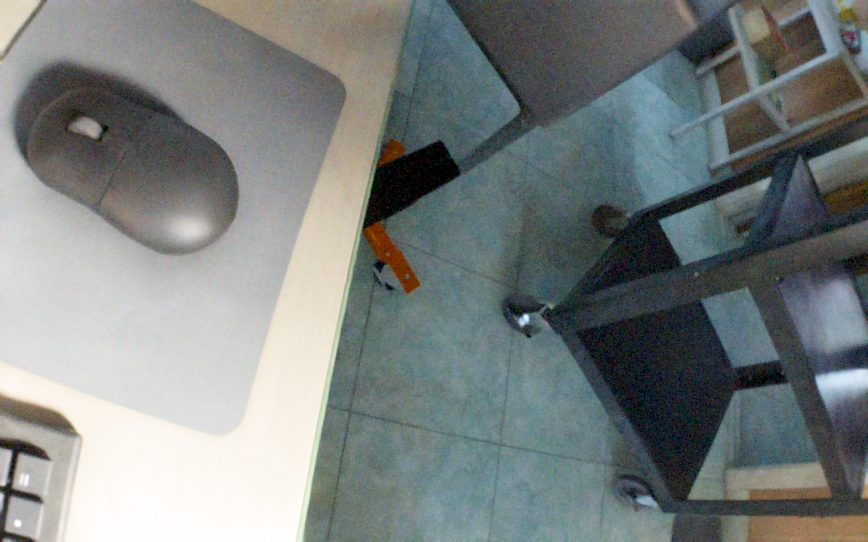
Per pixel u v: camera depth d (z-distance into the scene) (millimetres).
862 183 1794
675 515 1583
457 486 1177
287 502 260
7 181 215
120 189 217
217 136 283
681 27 855
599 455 1447
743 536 1650
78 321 223
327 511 1003
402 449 1127
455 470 1184
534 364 1391
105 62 255
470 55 1558
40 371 208
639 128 2006
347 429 1072
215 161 245
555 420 1386
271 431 266
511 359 1352
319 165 315
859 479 955
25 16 235
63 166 211
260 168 293
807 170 1157
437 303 1270
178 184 230
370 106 352
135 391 230
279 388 274
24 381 206
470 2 1096
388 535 1058
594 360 1224
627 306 1070
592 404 1478
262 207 289
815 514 981
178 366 245
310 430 277
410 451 1136
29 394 206
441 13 1539
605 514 1409
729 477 1782
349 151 334
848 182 1835
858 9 1775
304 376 283
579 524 1347
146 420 233
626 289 1075
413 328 1217
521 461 1292
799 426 2284
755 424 2011
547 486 1318
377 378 1137
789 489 1573
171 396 239
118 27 262
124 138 220
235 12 311
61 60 241
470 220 1390
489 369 1306
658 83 2222
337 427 1061
